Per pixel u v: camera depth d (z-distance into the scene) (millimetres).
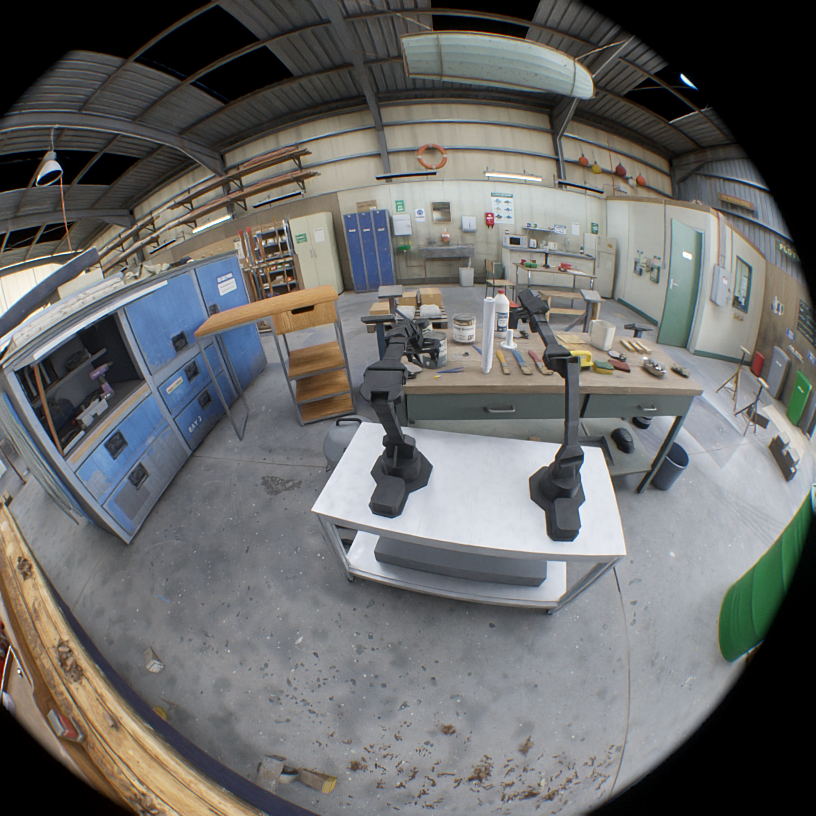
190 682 771
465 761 430
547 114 2947
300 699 767
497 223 4894
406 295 4160
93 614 956
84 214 4046
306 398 2221
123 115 1754
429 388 1062
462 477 922
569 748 292
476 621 977
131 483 1531
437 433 1122
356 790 367
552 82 1149
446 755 478
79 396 1674
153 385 1786
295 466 1979
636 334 1400
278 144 4639
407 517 833
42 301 957
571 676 604
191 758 155
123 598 1113
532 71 1094
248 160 4832
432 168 4451
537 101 2614
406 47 1242
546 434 1541
